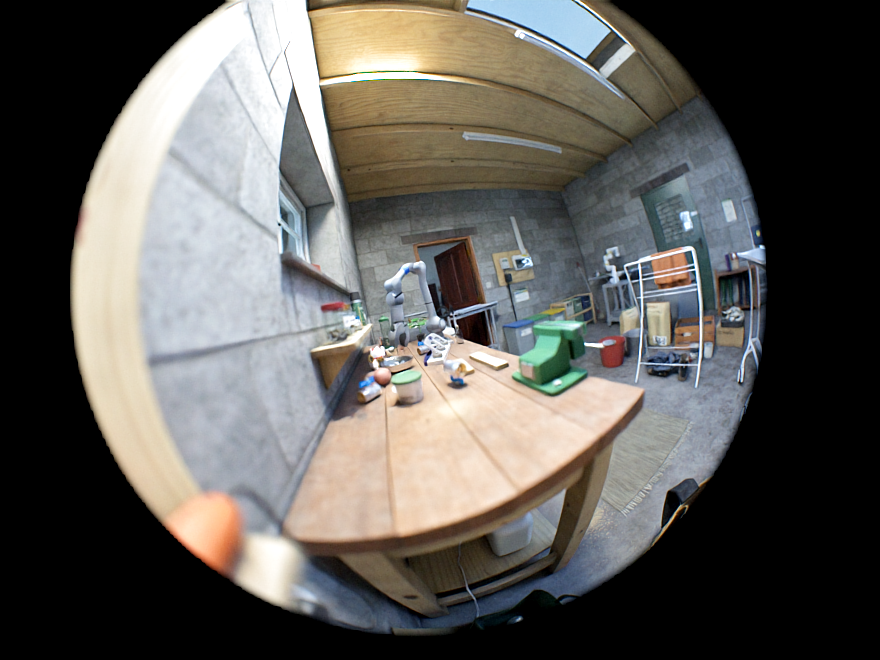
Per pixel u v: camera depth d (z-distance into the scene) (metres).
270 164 0.377
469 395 0.474
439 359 0.799
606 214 2.833
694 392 0.547
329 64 0.881
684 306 1.225
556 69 0.997
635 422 0.757
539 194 3.616
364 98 1.300
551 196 3.682
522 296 3.256
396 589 0.130
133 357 0.054
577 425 0.238
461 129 1.821
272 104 0.345
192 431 0.097
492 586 0.176
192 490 0.051
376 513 0.169
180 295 0.132
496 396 0.431
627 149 1.940
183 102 0.072
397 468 0.260
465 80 1.190
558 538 0.246
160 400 0.075
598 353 1.973
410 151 2.169
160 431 0.055
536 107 1.550
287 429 0.268
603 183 2.678
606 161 2.384
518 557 0.264
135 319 0.063
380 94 1.296
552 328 0.435
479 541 0.382
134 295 0.064
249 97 0.231
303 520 0.145
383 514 0.167
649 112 1.073
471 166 2.510
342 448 0.329
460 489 0.195
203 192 0.168
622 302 2.324
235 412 0.171
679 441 0.371
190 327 0.140
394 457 0.290
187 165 0.129
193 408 0.111
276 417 0.253
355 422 0.436
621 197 2.419
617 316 2.501
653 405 0.776
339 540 0.122
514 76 1.170
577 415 0.261
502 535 0.295
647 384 1.009
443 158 2.415
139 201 0.062
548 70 1.032
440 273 3.933
